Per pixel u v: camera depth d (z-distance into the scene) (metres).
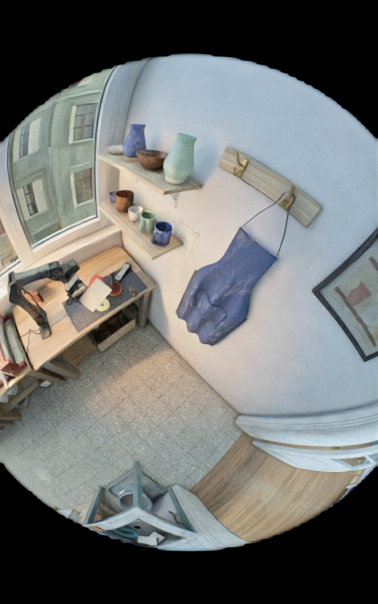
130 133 0.474
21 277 0.518
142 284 1.180
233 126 0.364
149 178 0.513
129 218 0.830
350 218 0.310
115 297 1.075
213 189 0.573
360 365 0.462
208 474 1.182
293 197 0.362
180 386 1.613
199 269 0.818
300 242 0.468
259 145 0.365
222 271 0.717
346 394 0.561
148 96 0.402
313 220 0.400
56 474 0.739
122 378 1.500
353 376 0.504
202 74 0.228
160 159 0.504
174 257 0.970
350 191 0.268
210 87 0.276
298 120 0.230
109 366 1.518
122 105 0.460
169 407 1.479
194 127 0.439
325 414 0.713
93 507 0.470
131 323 1.623
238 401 1.443
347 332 0.454
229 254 0.649
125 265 1.193
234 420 1.548
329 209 0.345
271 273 0.609
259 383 1.048
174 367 1.696
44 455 0.812
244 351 0.982
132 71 0.230
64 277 0.694
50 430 0.997
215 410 1.565
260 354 0.894
